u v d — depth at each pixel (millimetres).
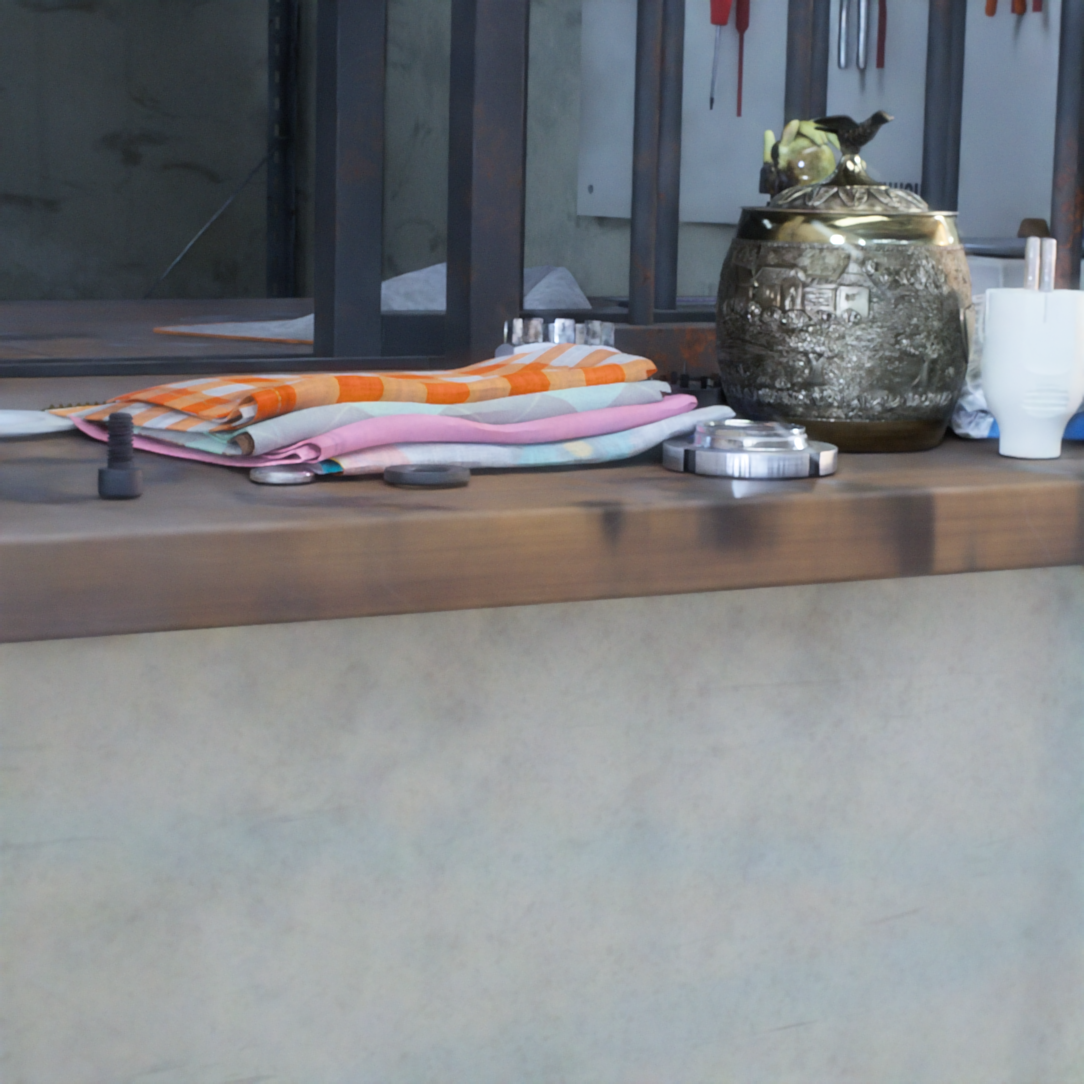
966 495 823
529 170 4095
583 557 756
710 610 1144
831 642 1180
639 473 836
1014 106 3031
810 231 897
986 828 1241
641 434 850
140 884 1027
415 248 4462
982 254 1727
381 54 1202
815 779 1186
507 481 807
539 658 1104
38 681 994
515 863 1112
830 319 892
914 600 1200
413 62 4433
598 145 3872
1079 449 941
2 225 4631
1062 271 1304
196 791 1034
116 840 1019
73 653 1000
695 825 1157
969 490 824
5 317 1538
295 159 4887
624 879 1142
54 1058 1019
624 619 1123
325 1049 1079
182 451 845
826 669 1181
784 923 1189
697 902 1163
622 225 3855
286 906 1061
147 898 1029
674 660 1139
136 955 1031
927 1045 1242
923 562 819
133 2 4694
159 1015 1039
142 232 4763
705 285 3664
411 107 4448
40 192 4657
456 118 1134
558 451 835
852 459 891
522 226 1260
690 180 3654
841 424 903
